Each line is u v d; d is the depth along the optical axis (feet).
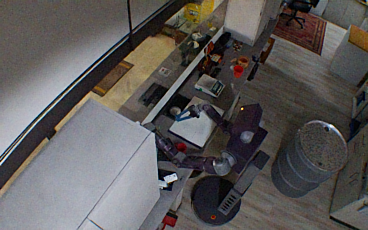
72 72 3.425
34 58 2.675
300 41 15.898
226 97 8.224
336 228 8.754
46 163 3.228
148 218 5.848
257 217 9.088
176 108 8.031
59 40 2.916
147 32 4.677
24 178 3.060
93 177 3.176
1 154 2.740
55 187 3.040
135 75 13.069
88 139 3.505
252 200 9.498
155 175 4.757
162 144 5.766
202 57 9.177
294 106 12.455
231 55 9.480
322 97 12.983
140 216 5.196
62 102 3.412
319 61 14.841
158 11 4.776
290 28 16.743
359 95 12.422
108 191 3.083
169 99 7.938
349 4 15.988
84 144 3.453
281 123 11.773
